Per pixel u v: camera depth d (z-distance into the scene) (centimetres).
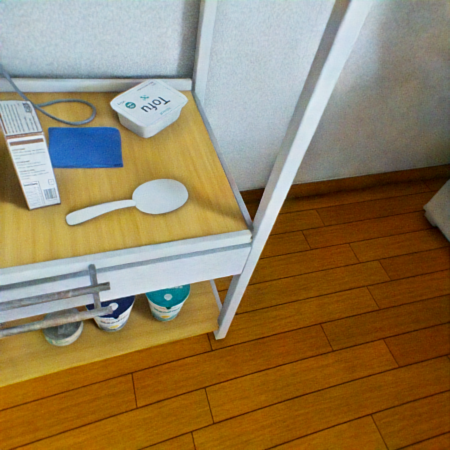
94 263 57.7
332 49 41.3
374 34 95.7
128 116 71.6
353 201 141.3
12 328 57.7
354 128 119.7
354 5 38.3
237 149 111.1
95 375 92.1
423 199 148.0
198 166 72.9
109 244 59.6
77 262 56.5
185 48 83.3
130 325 92.5
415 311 117.8
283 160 53.6
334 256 124.9
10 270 54.2
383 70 105.3
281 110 104.7
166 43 81.3
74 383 90.5
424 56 106.2
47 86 76.7
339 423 95.2
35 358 85.2
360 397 99.8
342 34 40.3
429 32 100.6
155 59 83.1
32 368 84.0
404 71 108.0
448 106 125.6
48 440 83.8
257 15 82.7
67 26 73.7
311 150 121.5
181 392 92.9
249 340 103.2
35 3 69.8
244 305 109.0
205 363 97.7
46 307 63.2
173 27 79.3
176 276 68.2
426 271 127.6
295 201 136.5
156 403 90.7
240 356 100.3
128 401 90.1
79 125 73.8
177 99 77.1
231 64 89.4
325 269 121.2
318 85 44.4
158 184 67.8
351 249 127.8
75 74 80.8
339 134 119.7
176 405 91.2
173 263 64.5
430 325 115.8
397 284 122.5
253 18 82.9
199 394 93.3
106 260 58.0
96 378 91.8
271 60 91.9
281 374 99.5
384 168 142.0
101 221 61.8
